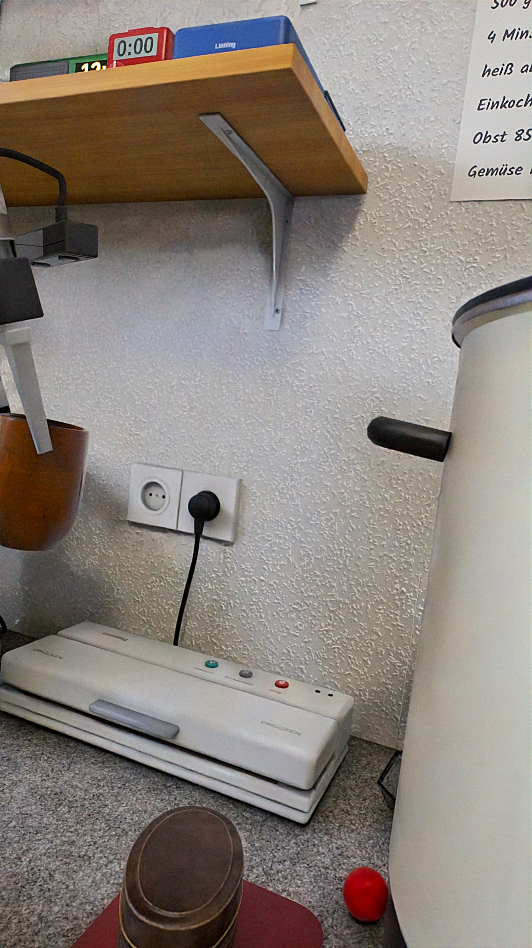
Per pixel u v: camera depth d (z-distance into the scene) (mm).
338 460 728
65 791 570
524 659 246
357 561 725
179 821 379
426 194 674
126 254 828
